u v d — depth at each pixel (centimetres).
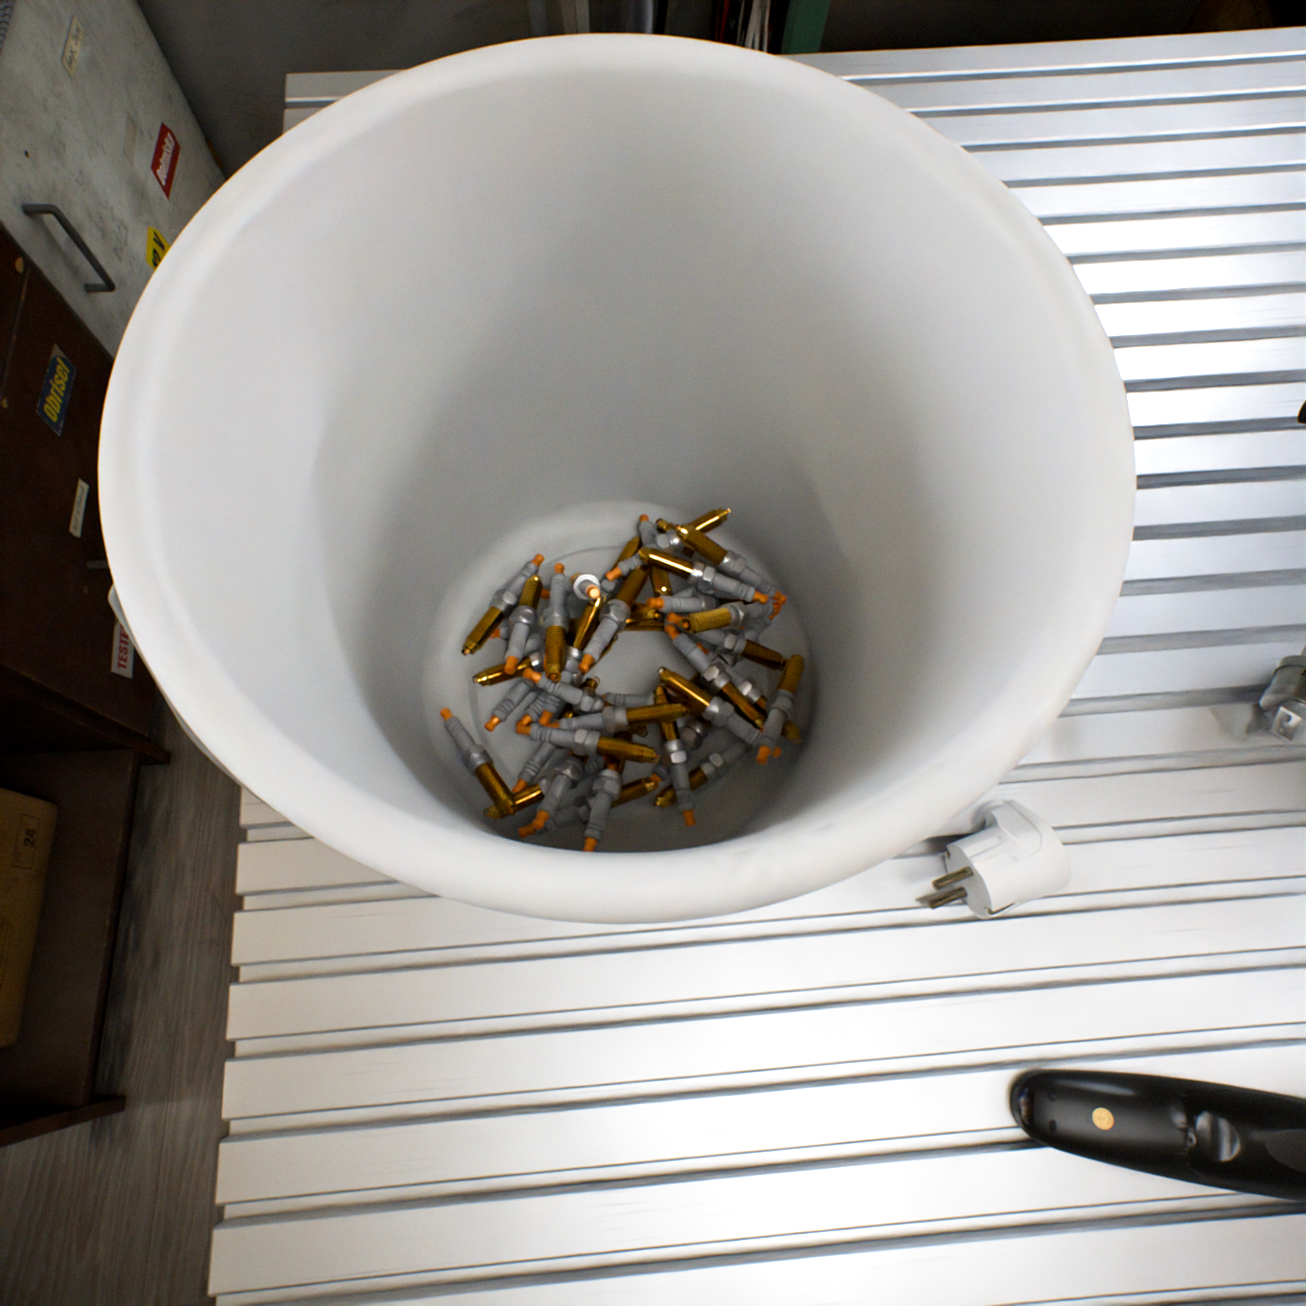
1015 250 28.2
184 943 123.1
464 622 52.7
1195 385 60.8
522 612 49.2
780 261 35.9
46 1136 115.0
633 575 49.1
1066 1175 43.8
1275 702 50.7
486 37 135.6
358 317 34.3
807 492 45.3
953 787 22.0
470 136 31.6
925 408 34.6
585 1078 44.9
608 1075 44.9
